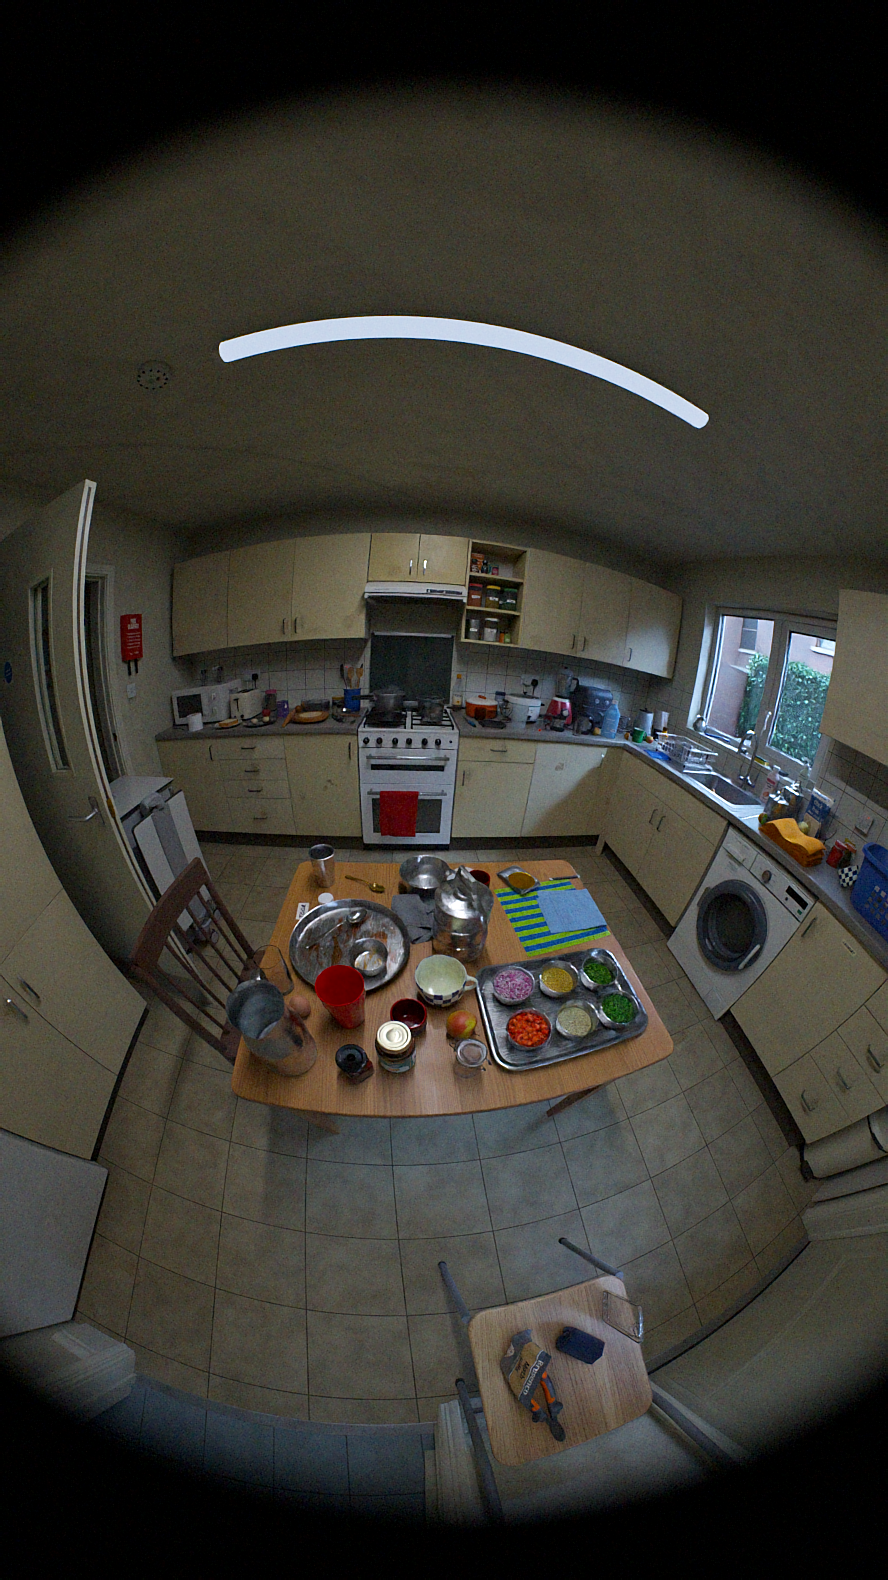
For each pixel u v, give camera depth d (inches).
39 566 9.52
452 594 67.21
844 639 23.76
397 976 26.13
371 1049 19.58
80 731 19.73
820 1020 19.97
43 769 19.68
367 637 79.57
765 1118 20.15
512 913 34.21
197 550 61.61
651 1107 30.50
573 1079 17.63
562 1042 20.66
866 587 18.66
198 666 78.96
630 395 15.69
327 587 66.36
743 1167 14.33
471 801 85.77
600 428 24.99
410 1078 17.81
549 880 39.60
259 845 86.99
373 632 81.54
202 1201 11.32
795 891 31.89
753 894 40.15
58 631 14.22
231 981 47.57
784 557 35.86
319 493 54.43
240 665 81.84
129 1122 15.91
